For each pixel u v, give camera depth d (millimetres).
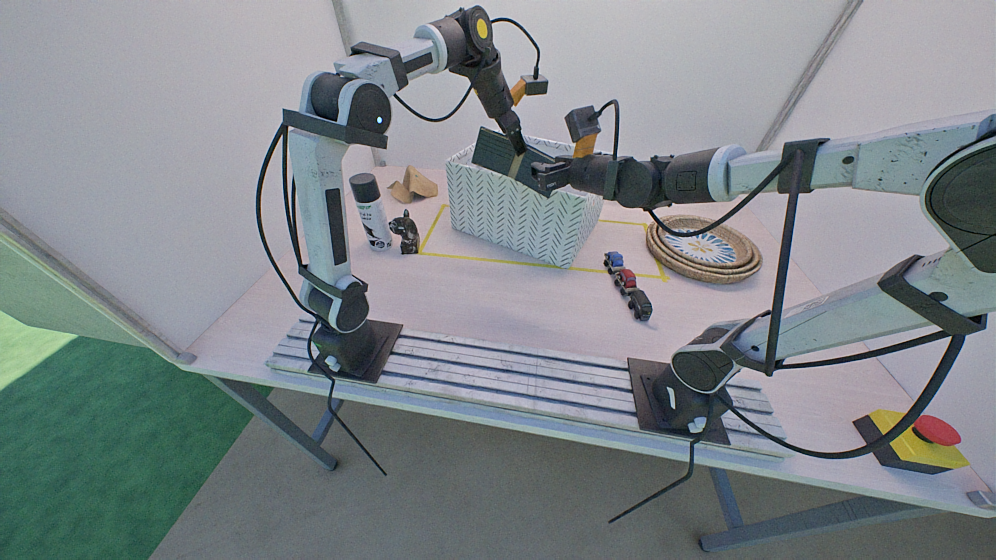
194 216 607
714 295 734
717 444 469
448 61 449
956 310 219
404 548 995
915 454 439
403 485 1119
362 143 364
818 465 475
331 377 510
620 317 684
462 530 1028
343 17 934
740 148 315
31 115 403
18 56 389
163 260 564
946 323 224
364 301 477
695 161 330
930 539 1021
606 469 1158
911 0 633
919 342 238
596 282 765
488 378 534
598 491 1108
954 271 214
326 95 355
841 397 554
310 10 829
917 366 550
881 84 668
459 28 446
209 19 592
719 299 725
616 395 512
